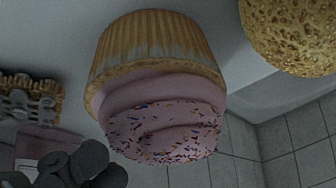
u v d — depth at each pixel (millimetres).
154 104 78
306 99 767
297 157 771
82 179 71
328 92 738
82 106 165
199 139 83
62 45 109
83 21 98
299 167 753
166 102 79
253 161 800
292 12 64
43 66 121
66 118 179
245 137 818
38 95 125
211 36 115
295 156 779
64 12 92
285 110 831
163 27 90
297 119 816
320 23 61
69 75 132
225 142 686
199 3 96
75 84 140
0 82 110
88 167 72
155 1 94
